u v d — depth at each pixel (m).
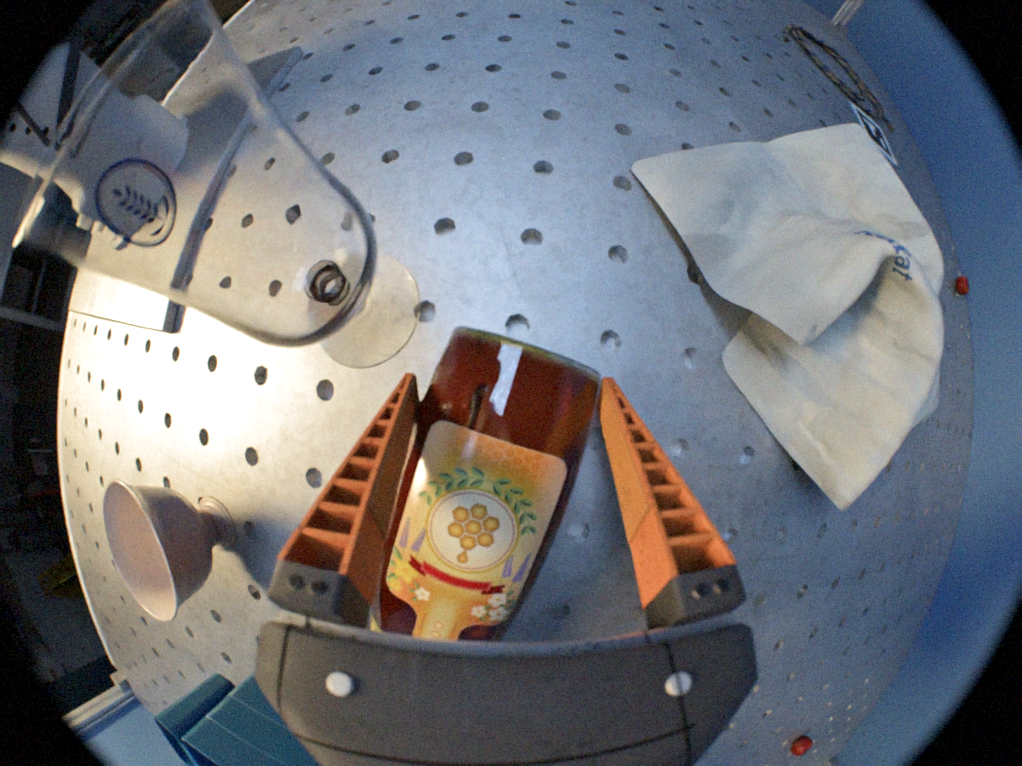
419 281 0.195
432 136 0.205
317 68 0.216
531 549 0.147
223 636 0.173
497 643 0.072
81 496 0.181
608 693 0.052
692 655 0.057
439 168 0.202
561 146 0.203
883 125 0.223
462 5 0.223
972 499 0.147
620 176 0.202
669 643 0.061
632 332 0.192
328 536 0.086
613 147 0.203
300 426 0.189
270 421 0.189
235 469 0.186
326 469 0.187
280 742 0.108
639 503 0.106
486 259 0.196
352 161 0.204
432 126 0.206
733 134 0.206
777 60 0.223
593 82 0.210
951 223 0.201
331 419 0.189
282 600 0.067
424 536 0.143
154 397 0.191
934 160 0.192
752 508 0.183
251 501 0.185
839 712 0.148
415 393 0.157
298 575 0.074
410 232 0.198
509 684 0.055
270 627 0.060
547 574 0.181
